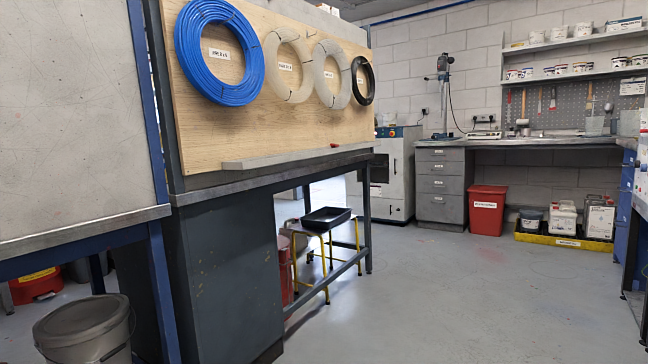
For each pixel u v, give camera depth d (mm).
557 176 3081
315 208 4414
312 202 4783
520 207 3227
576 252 2542
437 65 3175
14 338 1830
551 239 2682
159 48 961
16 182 719
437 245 2848
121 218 896
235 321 1301
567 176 3038
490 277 2221
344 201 4731
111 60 864
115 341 1107
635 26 2482
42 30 742
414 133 3461
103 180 863
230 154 1174
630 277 1833
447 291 2070
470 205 3040
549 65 2967
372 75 2027
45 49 749
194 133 1048
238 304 1310
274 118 1357
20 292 2193
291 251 2198
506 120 3216
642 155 1652
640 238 1839
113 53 867
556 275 2196
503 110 3215
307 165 1620
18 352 1704
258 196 1372
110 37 859
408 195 3406
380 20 3768
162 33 966
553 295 1955
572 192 3038
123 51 887
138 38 910
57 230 778
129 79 904
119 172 895
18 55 711
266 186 1409
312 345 1628
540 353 1484
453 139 3061
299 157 1336
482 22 3202
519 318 1751
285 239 1918
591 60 2799
